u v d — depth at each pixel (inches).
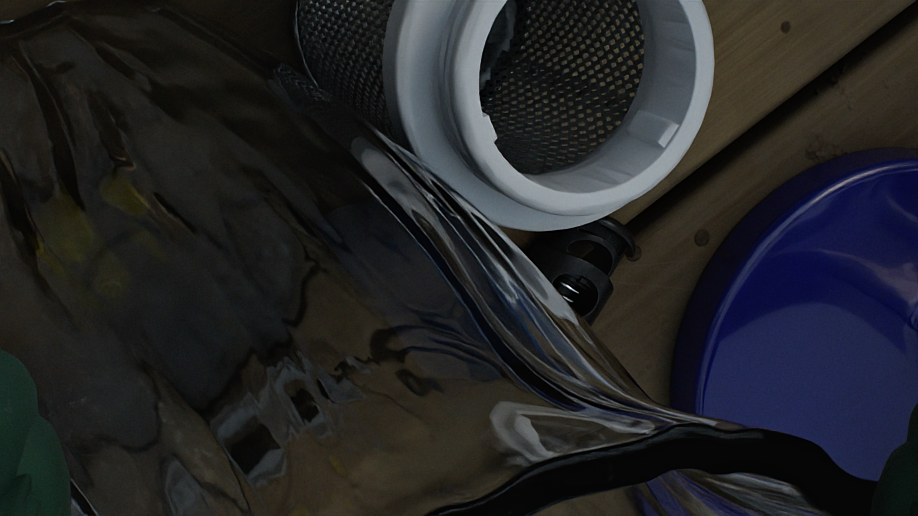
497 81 14.01
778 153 15.13
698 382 14.88
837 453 15.49
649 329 15.08
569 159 12.35
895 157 15.13
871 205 15.04
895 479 5.90
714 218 15.06
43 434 5.95
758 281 14.84
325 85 13.21
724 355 14.88
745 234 14.96
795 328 15.06
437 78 11.05
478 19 10.70
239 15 13.30
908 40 15.32
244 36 13.35
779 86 14.99
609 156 11.70
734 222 15.13
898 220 15.17
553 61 13.35
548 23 13.52
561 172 11.81
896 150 15.36
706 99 11.36
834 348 15.24
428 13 11.04
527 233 14.50
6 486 5.71
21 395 5.88
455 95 10.79
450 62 10.79
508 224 11.55
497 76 13.93
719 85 14.79
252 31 13.36
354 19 12.22
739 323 14.86
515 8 14.01
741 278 14.78
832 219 14.94
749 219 15.06
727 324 14.83
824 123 15.21
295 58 13.52
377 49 11.81
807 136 15.19
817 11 14.95
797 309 15.03
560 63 13.24
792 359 15.12
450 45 10.86
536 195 11.09
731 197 15.07
